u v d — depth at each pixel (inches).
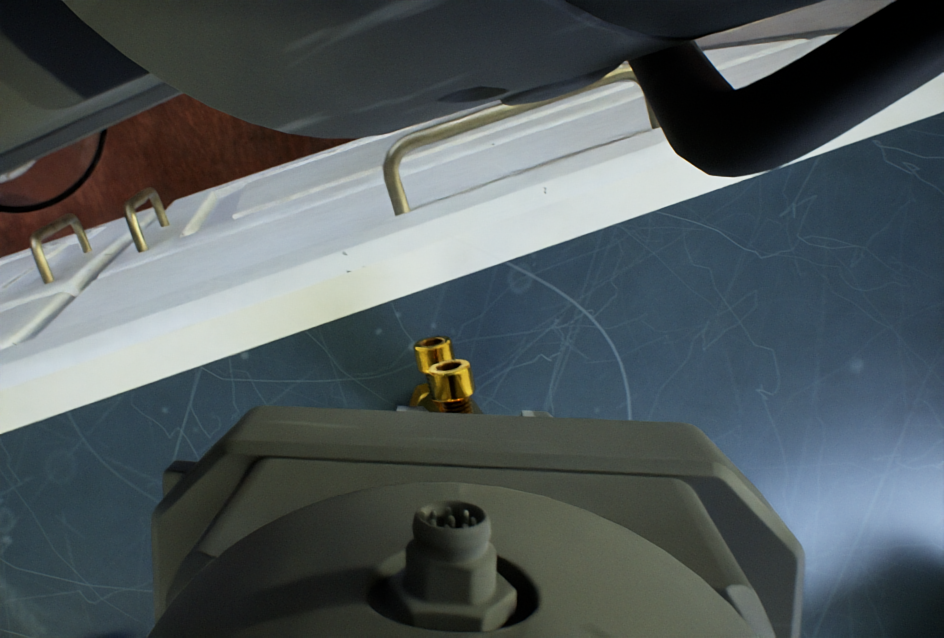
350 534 3.60
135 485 11.29
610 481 6.00
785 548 6.05
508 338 11.49
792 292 11.81
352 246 11.36
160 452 11.25
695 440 6.53
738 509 6.05
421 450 6.34
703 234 11.52
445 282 11.25
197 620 3.43
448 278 11.25
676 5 2.46
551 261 11.36
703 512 5.59
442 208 11.96
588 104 23.98
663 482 5.99
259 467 6.25
